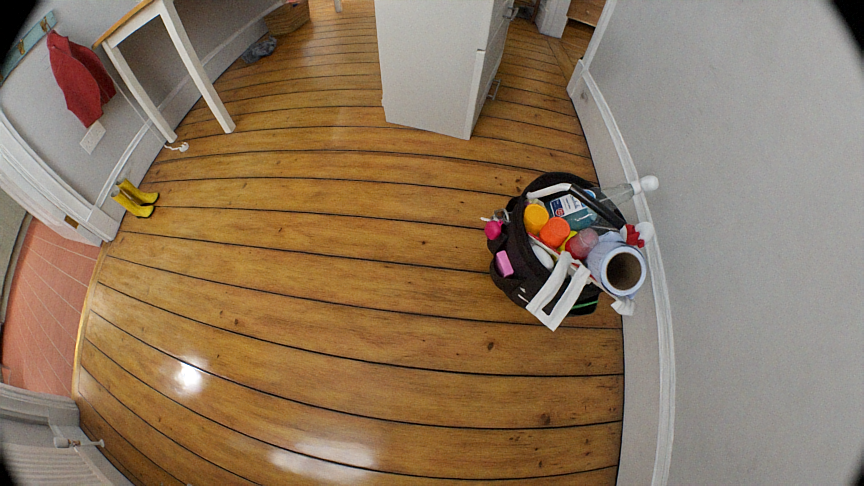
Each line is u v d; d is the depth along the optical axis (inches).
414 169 36.87
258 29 56.33
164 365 24.21
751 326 11.91
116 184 26.31
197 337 26.32
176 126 41.85
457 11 21.90
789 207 8.56
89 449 13.25
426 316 29.28
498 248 25.76
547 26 59.43
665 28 18.08
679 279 21.49
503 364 27.59
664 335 21.99
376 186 35.50
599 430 24.63
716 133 15.45
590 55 37.16
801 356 6.49
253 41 56.86
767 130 9.43
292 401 24.87
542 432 24.76
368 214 33.79
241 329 27.33
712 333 16.11
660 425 18.79
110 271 28.15
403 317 29.12
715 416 13.16
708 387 15.04
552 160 39.16
